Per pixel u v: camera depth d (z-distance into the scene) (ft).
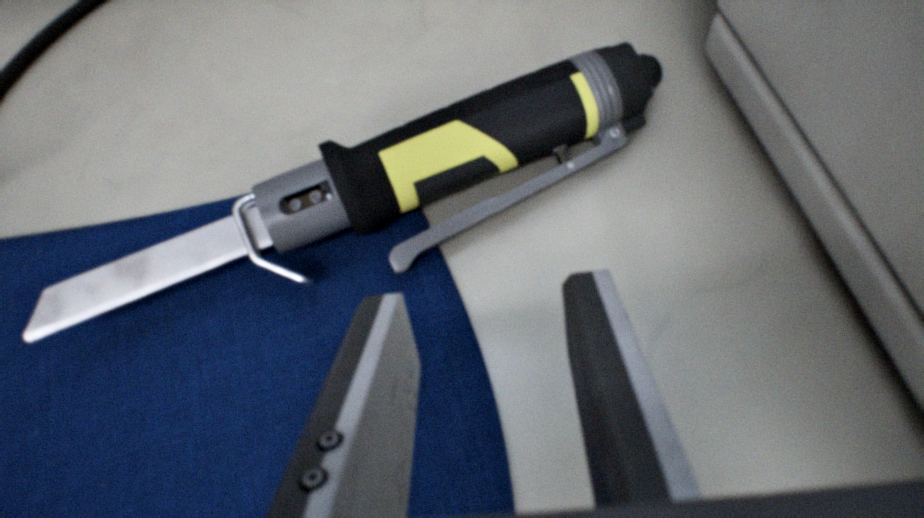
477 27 0.818
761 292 0.590
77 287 0.585
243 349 0.626
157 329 0.650
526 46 0.790
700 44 0.754
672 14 0.785
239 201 0.599
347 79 0.802
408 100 0.770
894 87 0.425
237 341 0.632
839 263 0.546
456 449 0.551
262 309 0.646
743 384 0.550
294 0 0.896
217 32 0.883
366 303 0.352
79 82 0.870
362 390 0.270
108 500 0.553
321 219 0.599
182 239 0.604
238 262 0.679
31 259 0.719
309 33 0.856
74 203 0.759
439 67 0.791
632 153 0.688
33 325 0.575
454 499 0.531
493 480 0.535
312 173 0.600
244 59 0.847
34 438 0.605
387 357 0.310
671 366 0.567
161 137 0.794
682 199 0.651
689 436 0.535
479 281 0.635
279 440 0.574
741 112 0.697
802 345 0.560
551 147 0.652
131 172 0.771
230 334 0.636
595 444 0.240
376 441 0.271
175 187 0.750
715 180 0.657
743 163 0.663
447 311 0.619
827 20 0.475
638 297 0.604
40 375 0.640
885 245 0.478
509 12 0.825
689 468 0.197
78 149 0.804
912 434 0.512
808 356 0.555
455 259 0.651
